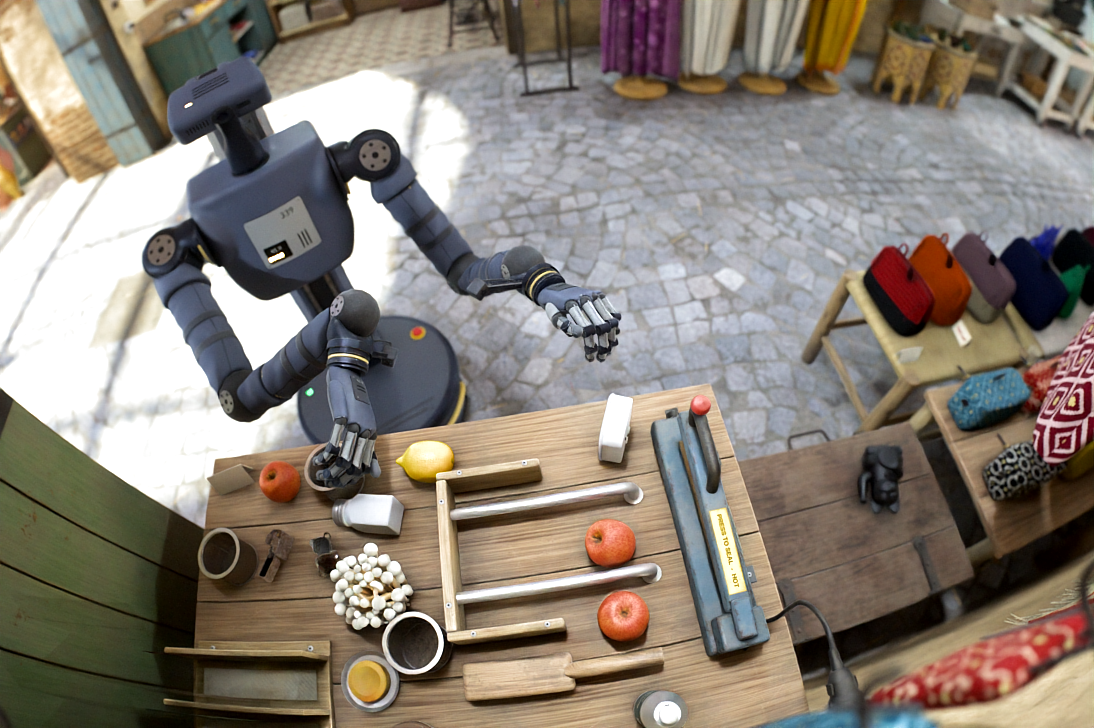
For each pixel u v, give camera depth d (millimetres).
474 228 2275
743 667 585
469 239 2236
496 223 2285
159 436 1736
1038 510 975
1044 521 957
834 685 401
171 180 2881
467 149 2664
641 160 2526
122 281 2313
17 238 2906
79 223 2788
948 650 677
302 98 3334
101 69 2426
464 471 696
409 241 2253
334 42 4045
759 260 2093
